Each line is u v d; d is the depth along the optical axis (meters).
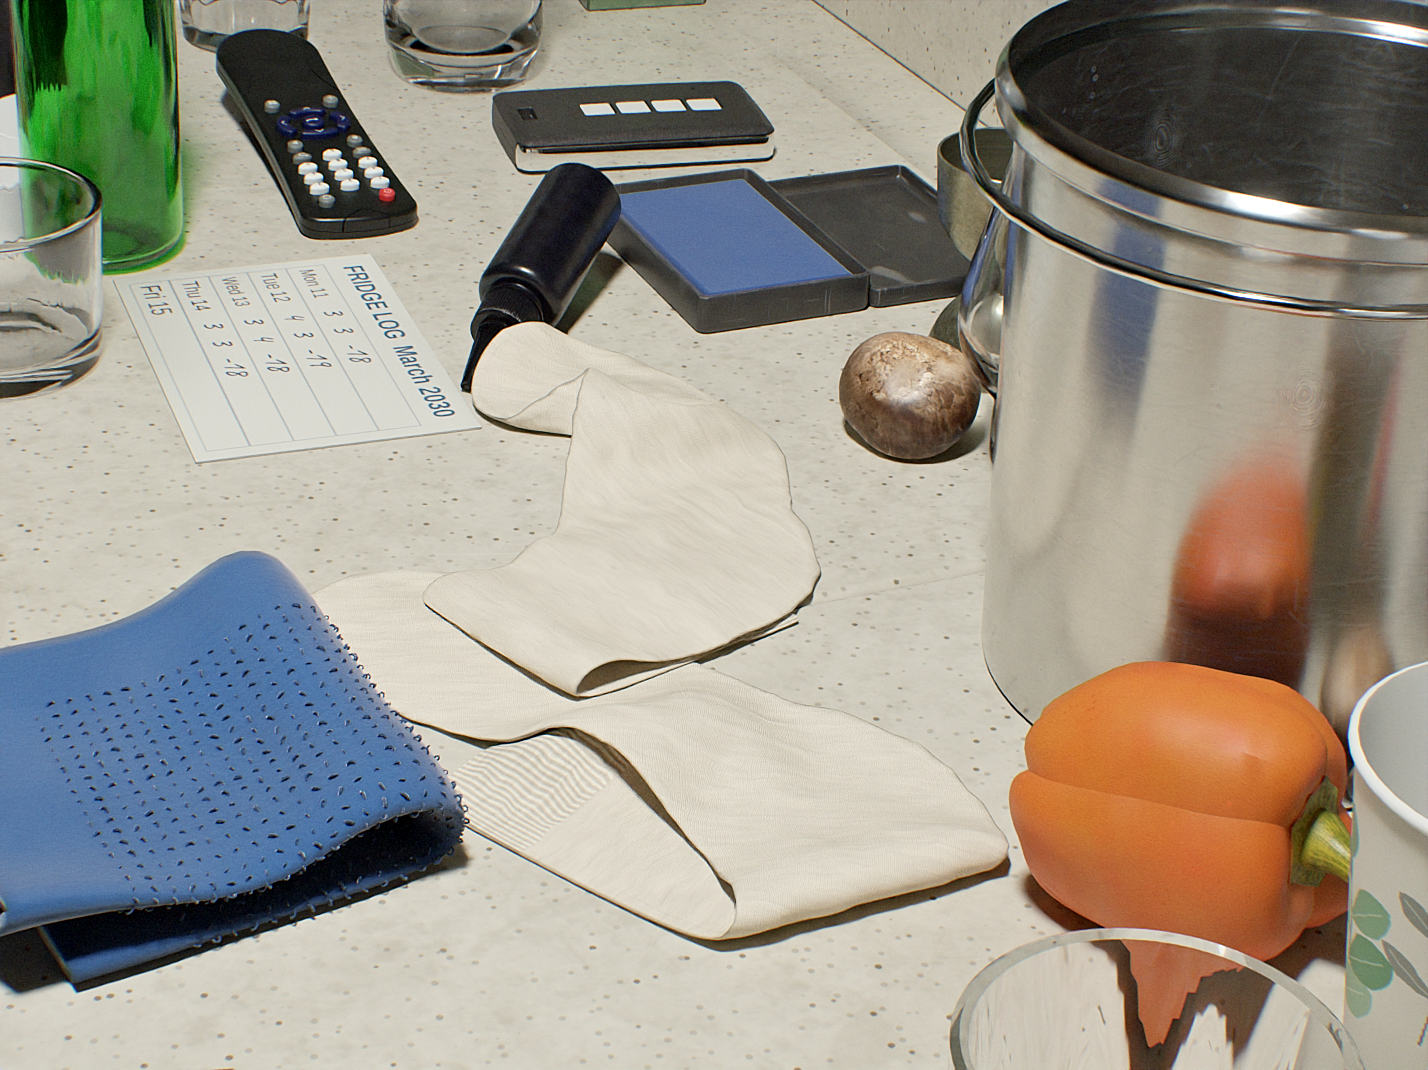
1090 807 0.724
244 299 1.063
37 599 0.872
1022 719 0.843
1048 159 0.747
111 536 0.907
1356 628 0.773
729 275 1.074
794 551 0.918
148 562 0.895
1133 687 0.729
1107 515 0.781
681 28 1.351
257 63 1.205
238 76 1.195
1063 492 0.792
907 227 1.151
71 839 0.729
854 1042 0.710
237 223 1.126
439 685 0.837
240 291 1.068
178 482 0.940
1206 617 0.778
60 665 0.799
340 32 1.321
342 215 1.114
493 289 1.031
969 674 0.863
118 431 0.969
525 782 0.789
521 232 1.045
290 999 0.713
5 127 1.134
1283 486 0.750
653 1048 0.704
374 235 1.120
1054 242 0.740
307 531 0.917
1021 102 0.761
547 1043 0.703
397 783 0.742
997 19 1.234
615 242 1.118
